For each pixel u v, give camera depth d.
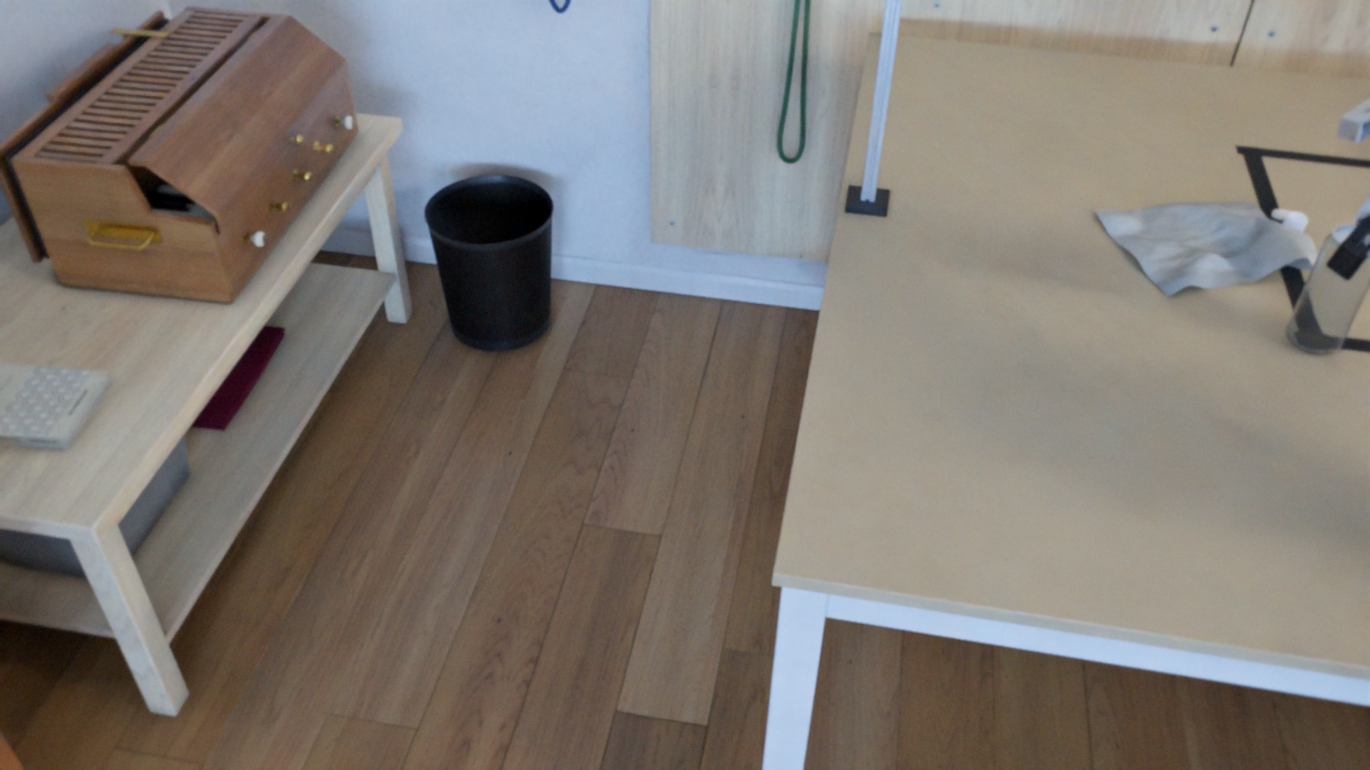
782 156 2.483
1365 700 1.168
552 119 2.587
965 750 1.894
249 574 2.144
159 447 1.715
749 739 1.903
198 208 1.913
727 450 2.406
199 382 1.809
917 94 1.993
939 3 2.247
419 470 2.350
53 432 1.689
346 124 2.261
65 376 1.781
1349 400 1.417
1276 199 1.757
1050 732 1.922
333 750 1.877
